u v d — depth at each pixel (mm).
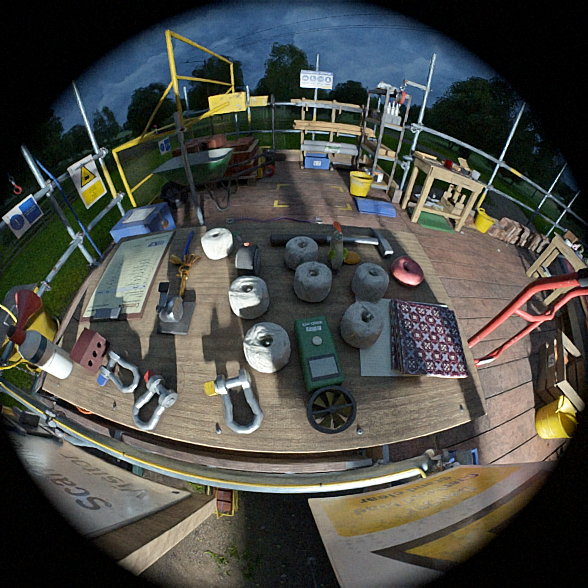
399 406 290
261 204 2210
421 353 315
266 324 323
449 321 353
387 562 51
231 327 376
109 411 261
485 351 1153
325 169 3036
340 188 2542
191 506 110
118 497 77
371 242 511
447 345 322
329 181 2688
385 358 340
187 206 2263
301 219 2014
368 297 398
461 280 1587
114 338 349
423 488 155
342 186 2595
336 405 286
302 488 351
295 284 403
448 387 301
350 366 335
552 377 776
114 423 855
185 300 411
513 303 323
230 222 1974
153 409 277
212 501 138
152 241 533
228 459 680
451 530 59
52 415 340
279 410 293
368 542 76
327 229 561
